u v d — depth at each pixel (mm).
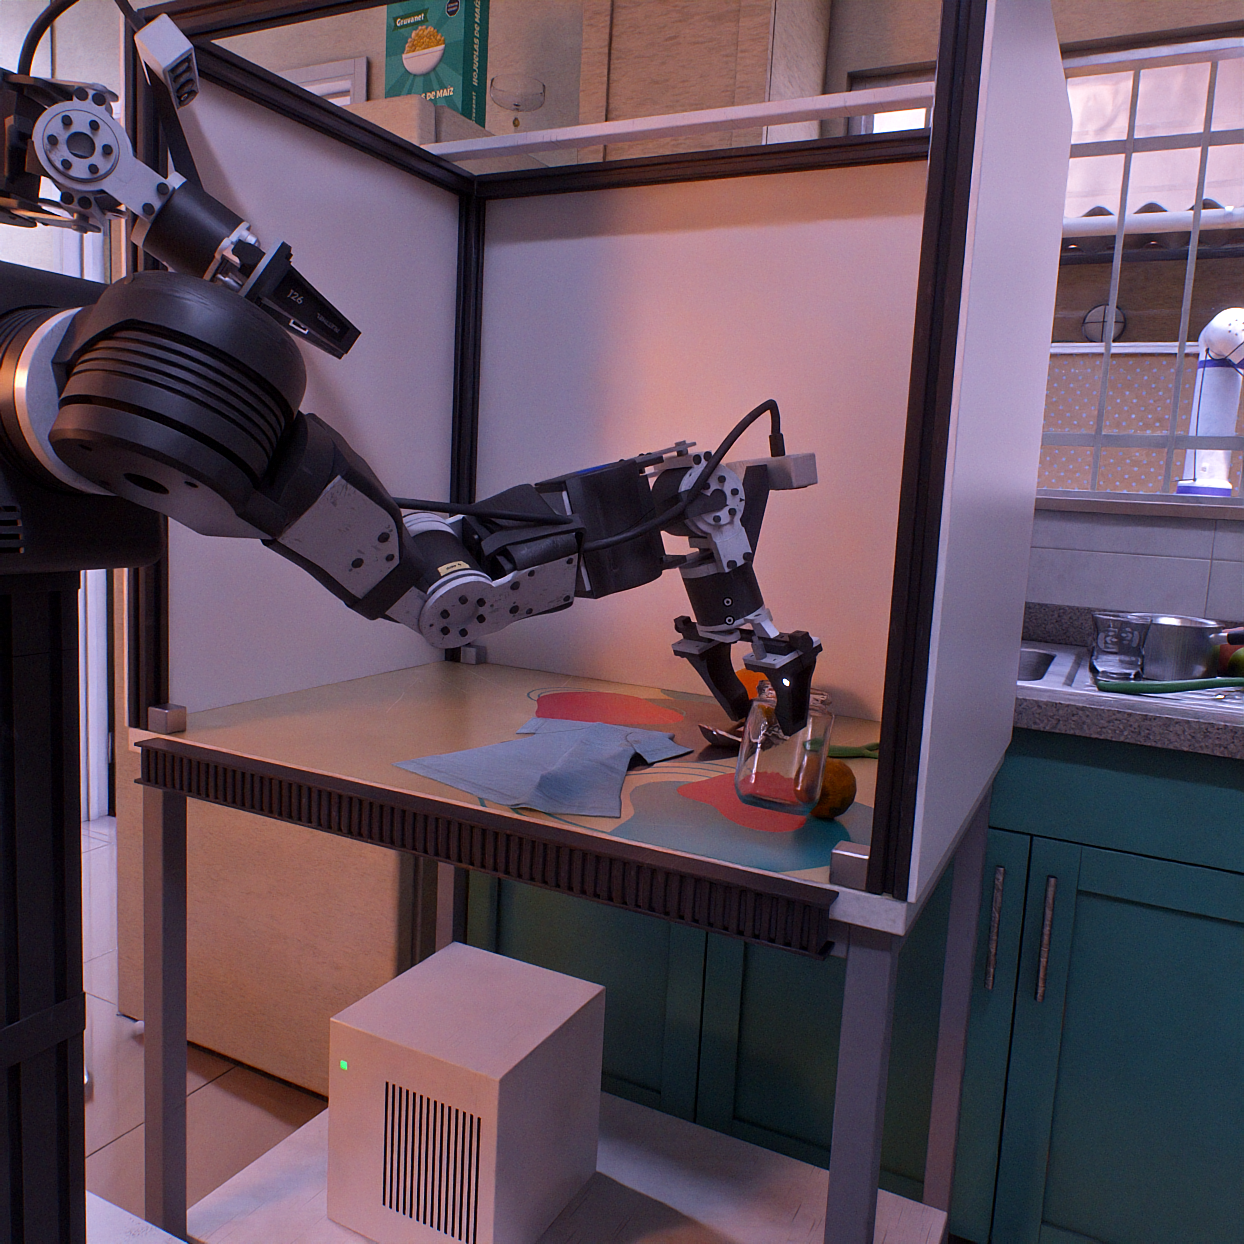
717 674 872
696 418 1435
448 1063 1146
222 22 979
